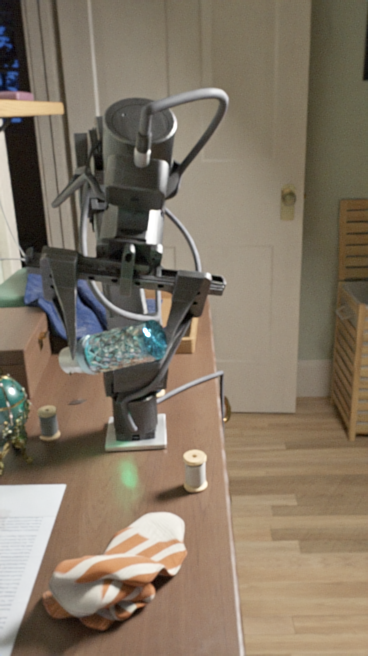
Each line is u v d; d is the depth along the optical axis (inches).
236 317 95.80
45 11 83.04
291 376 98.63
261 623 60.53
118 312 25.07
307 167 93.63
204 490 26.86
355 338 87.32
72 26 82.49
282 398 100.20
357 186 94.58
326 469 85.70
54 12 83.46
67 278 18.58
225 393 100.74
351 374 91.22
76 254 18.98
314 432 95.50
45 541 23.98
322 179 94.26
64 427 32.65
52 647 19.22
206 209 89.97
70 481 27.85
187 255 92.75
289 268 92.17
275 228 90.14
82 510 25.79
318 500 79.06
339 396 98.57
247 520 75.69
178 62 83.03
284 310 94.65
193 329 43.20
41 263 18.66
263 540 72.10
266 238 90.80
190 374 38.65
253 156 86.92
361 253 96.14
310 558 68.99
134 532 23.92
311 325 103.02
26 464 29.32
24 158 178.10
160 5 80.87
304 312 102.19
